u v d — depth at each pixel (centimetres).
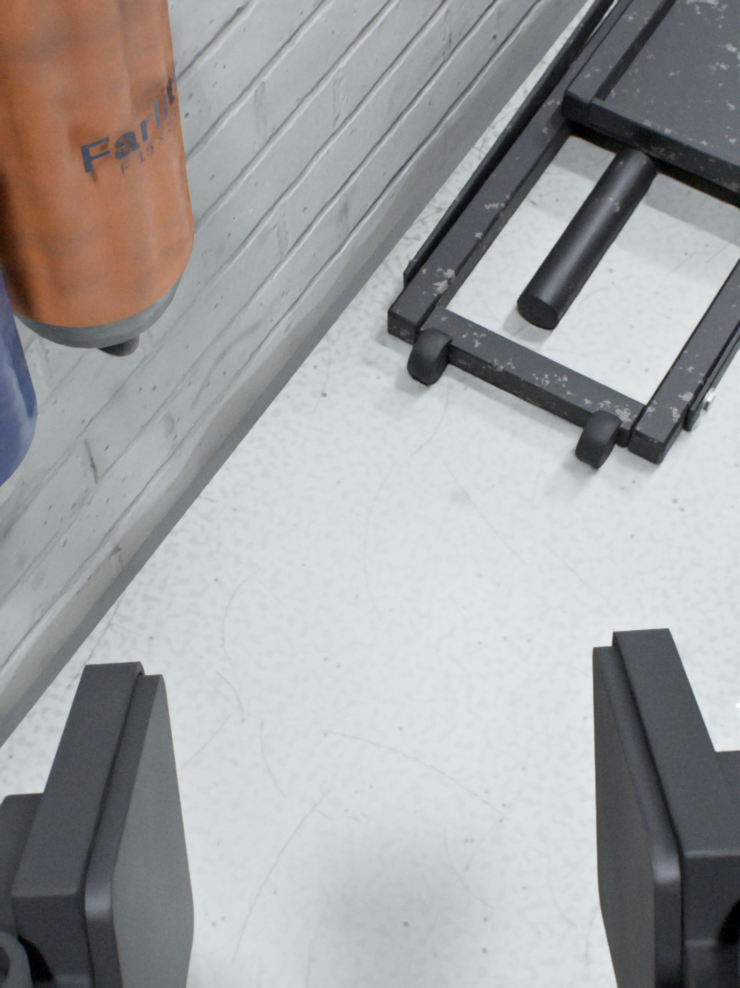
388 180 184.1
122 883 13.4
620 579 171.4
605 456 176.3
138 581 172.2
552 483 177.0
